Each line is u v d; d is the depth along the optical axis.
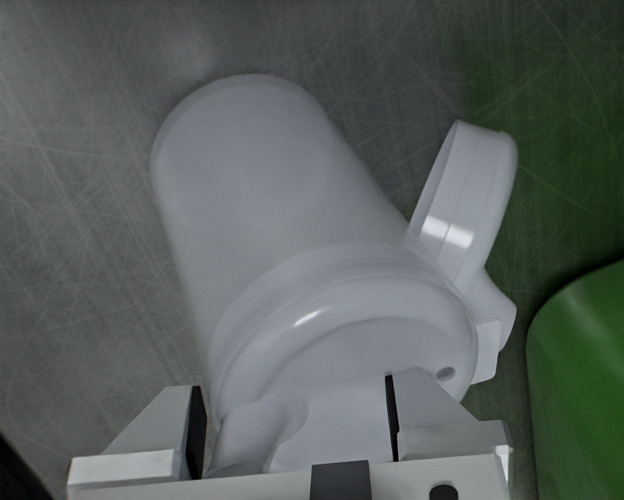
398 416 0.250
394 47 0.324
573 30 0.345
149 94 0.305
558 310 0.431
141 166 0.322
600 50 0.355
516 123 0.365
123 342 0.373
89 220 0.329
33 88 0.290
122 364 0.380
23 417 0.382
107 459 0.236
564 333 0.425
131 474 0.232
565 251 0.426
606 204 0.414
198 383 0.403
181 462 0.237
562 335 0.425
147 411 0.258
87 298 0.352
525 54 0.345
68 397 0.383
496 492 0.216
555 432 0.453
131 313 0.364
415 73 0.334
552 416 0.447
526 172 0.385
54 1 0.275
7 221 0.319
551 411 0.446
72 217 0.326
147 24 0.289
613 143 0.390
